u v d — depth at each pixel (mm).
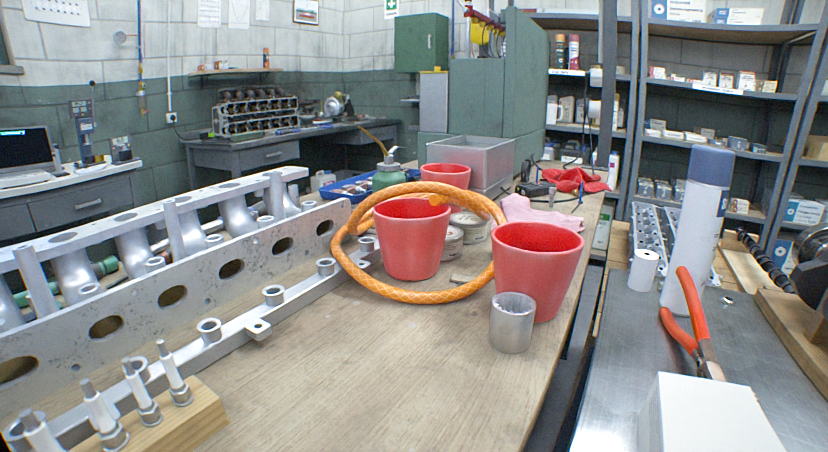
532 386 326
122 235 404
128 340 332
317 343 390
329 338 400
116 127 1895
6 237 1045
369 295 491
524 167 1074
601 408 323
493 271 493
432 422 289
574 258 394
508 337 370
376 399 315
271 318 409
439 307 465
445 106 1106
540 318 422
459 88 1065
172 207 418
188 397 246
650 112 2466
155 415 218
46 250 307
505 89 1000
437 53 2973
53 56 1485
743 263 978
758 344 378
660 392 261
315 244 599
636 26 1938
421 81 1121
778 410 282
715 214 409
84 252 359
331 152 3810
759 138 2059
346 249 633
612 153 2317
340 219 645
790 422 268
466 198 535
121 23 1752
